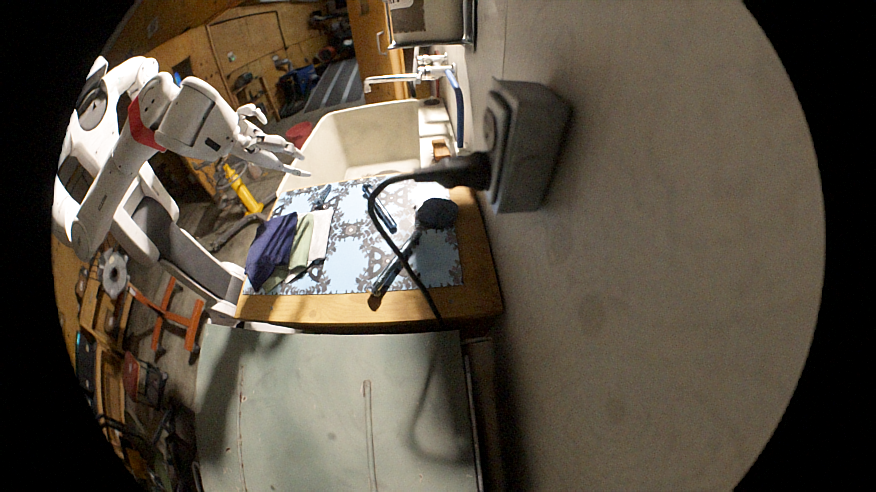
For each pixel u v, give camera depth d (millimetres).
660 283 73
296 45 3739
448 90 760
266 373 271
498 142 147
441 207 420
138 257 278
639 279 88
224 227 1745
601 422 100
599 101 97
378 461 207
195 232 1747
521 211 195
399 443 225
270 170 2244
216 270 578
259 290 365
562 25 100
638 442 62
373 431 234
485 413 555
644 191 80
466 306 345
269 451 192
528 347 248
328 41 5436
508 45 192
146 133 115
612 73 79
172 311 1171
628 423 75
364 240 426
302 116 3191
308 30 4071
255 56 2509
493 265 385
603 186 111
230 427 200
